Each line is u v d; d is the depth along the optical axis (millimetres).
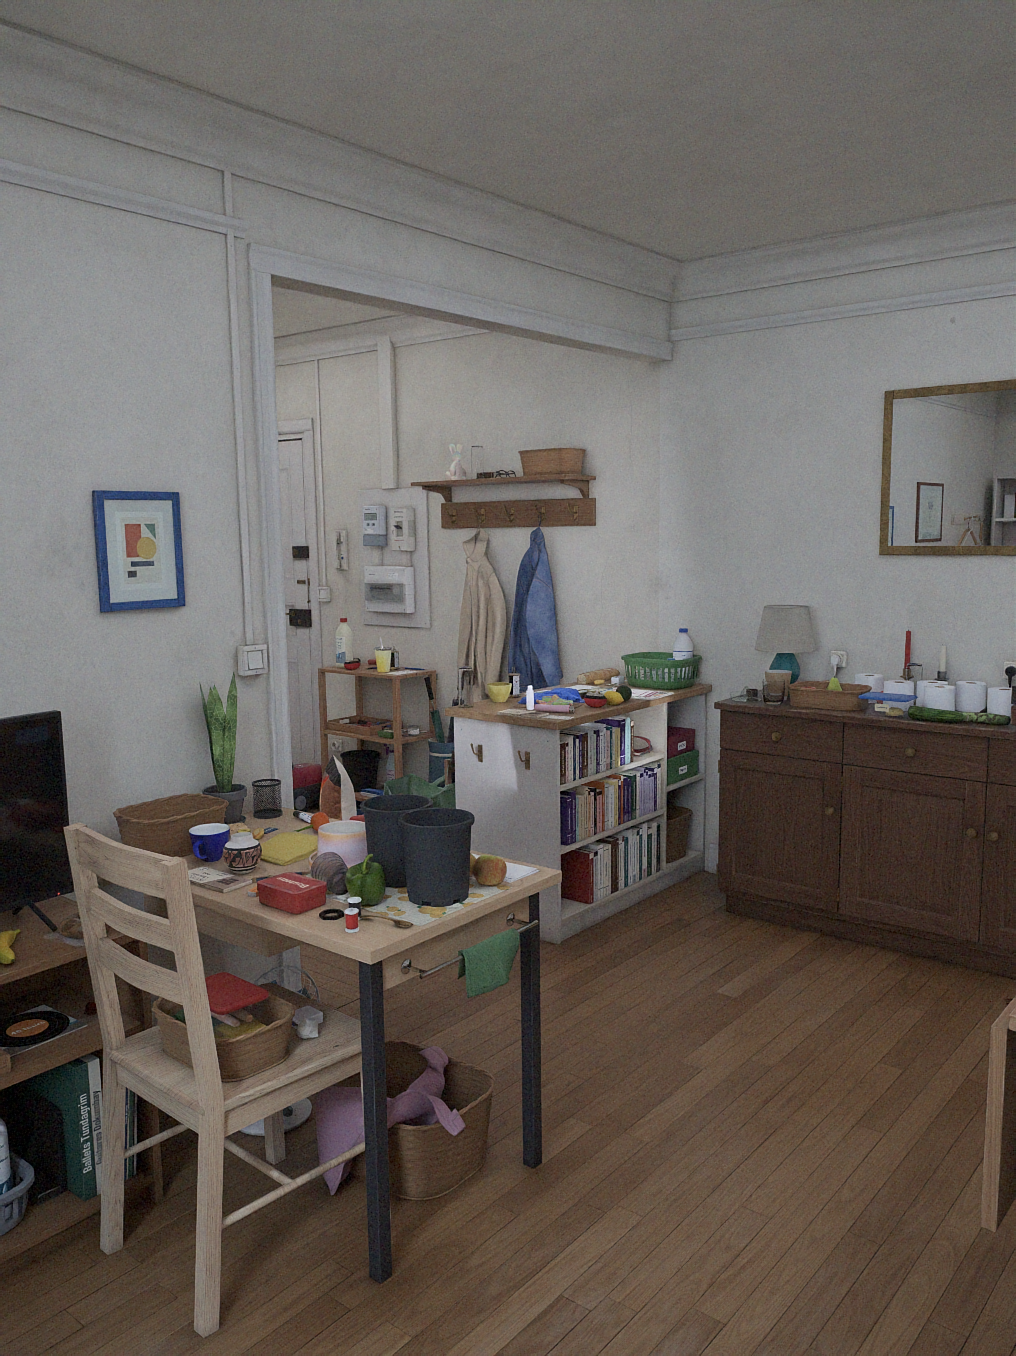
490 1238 2386
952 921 3776
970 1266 2276
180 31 2376
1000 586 3986
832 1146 2721
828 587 4398
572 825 4095
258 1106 2161
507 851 4167
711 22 2367
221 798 2923
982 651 4053
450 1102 2795
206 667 2992
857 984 3677
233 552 3031
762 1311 2154
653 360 4715
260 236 3018
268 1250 2356
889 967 3814
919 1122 2825
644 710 4595
